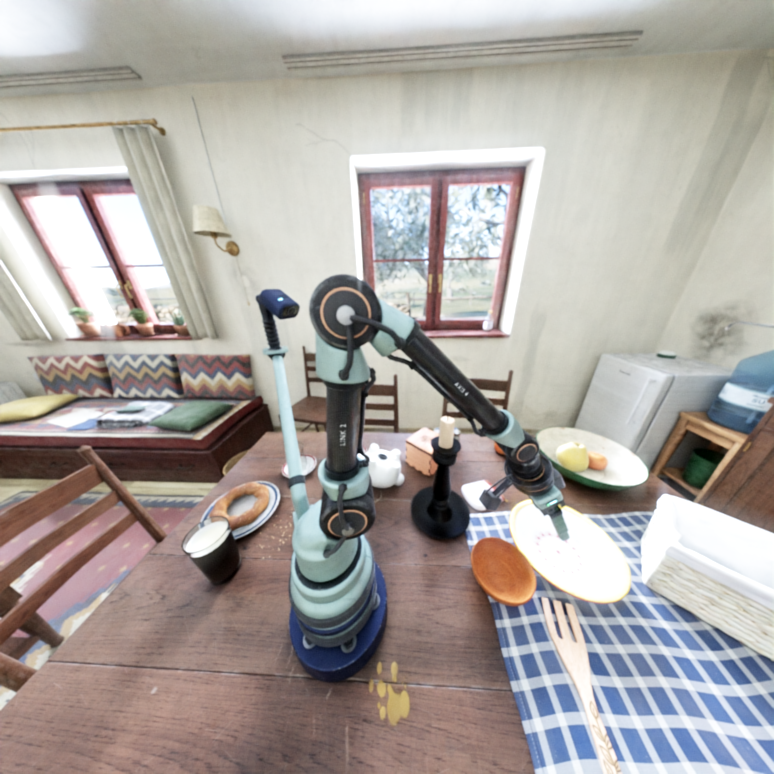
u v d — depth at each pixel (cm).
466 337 182.6
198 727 32.4
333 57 117.0
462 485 71.2
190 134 141.6
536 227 153.4
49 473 172.5
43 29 103.7
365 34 108.0
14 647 82.3
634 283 164.5
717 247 147.4
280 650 39.2
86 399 208.9
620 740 30.8
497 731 31.7
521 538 52.5
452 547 54.2
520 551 48.0
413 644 39.5
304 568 31.1
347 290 18.6
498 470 76.8
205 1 94.7
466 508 62.6
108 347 203.3
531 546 53.5
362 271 185.9
